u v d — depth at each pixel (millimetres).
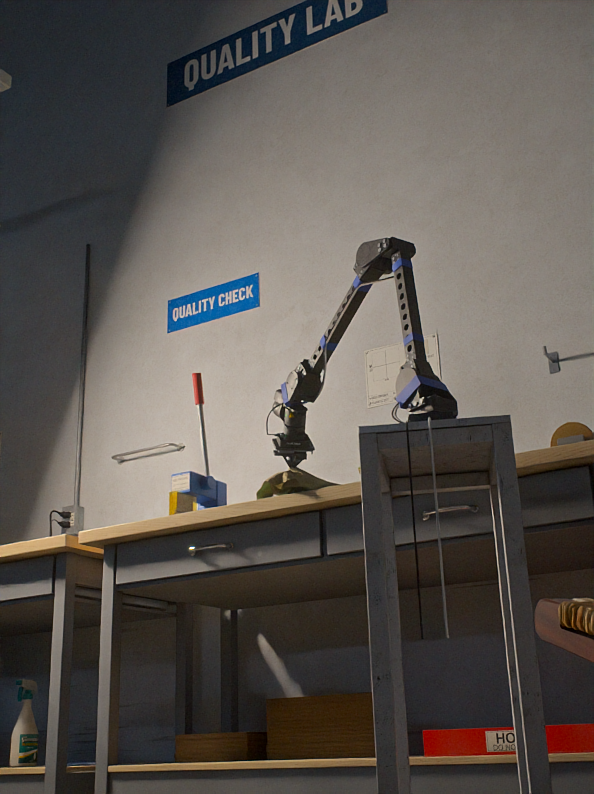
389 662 1762
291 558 2551
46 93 4855
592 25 3338
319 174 3785
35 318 4419
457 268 3345
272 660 3291
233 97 4153
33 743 3151
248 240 3880
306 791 2359
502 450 1858
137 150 4379
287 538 2574
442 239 3410
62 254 4446
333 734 2653
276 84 4042
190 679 3363
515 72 3447
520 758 1993
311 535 2539
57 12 5001
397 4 3822
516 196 3304
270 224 3844
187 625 3409
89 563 3061
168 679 3489
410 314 2211
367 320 3478
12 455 4243
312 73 3954
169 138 4291
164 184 4224
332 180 3742
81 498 3958
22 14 5162
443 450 2043
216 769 2496
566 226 3177
